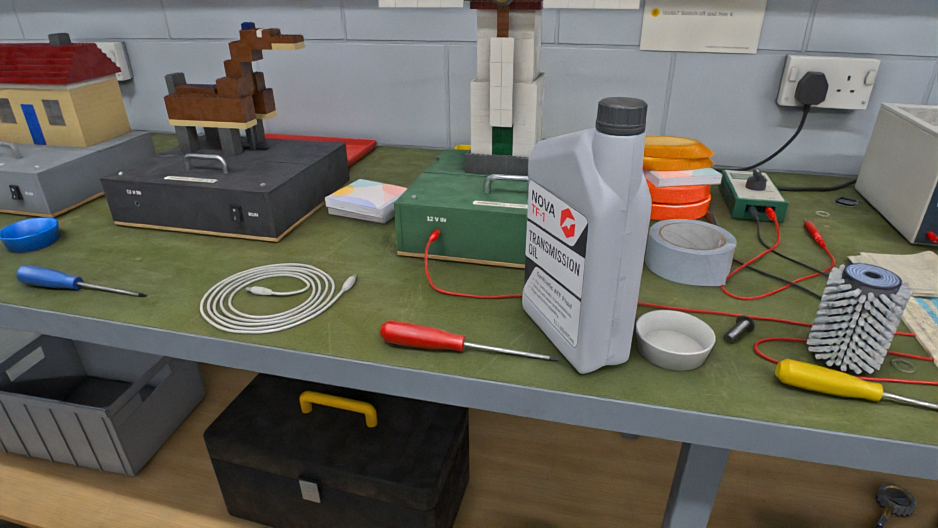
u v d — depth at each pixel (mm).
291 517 1152
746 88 1046
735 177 961
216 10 1227
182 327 637
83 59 975
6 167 915
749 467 1326
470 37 1125
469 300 684
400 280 729
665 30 1032
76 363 1578
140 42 1309
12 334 2186
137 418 1302
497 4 724
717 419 506
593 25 1060
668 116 1103
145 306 678
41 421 1275
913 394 524
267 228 821
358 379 593
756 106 1056
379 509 1053
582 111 1139
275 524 1182
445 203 746
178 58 1304
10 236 838
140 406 1309
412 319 649
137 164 916
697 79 1059
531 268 615
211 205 827
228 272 753
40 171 892
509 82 768
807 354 581
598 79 1103
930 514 1195
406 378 575
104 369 1593
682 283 714
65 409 1227
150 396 1340
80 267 770
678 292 696
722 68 1040
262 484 1125
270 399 1205
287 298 692
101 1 1283
